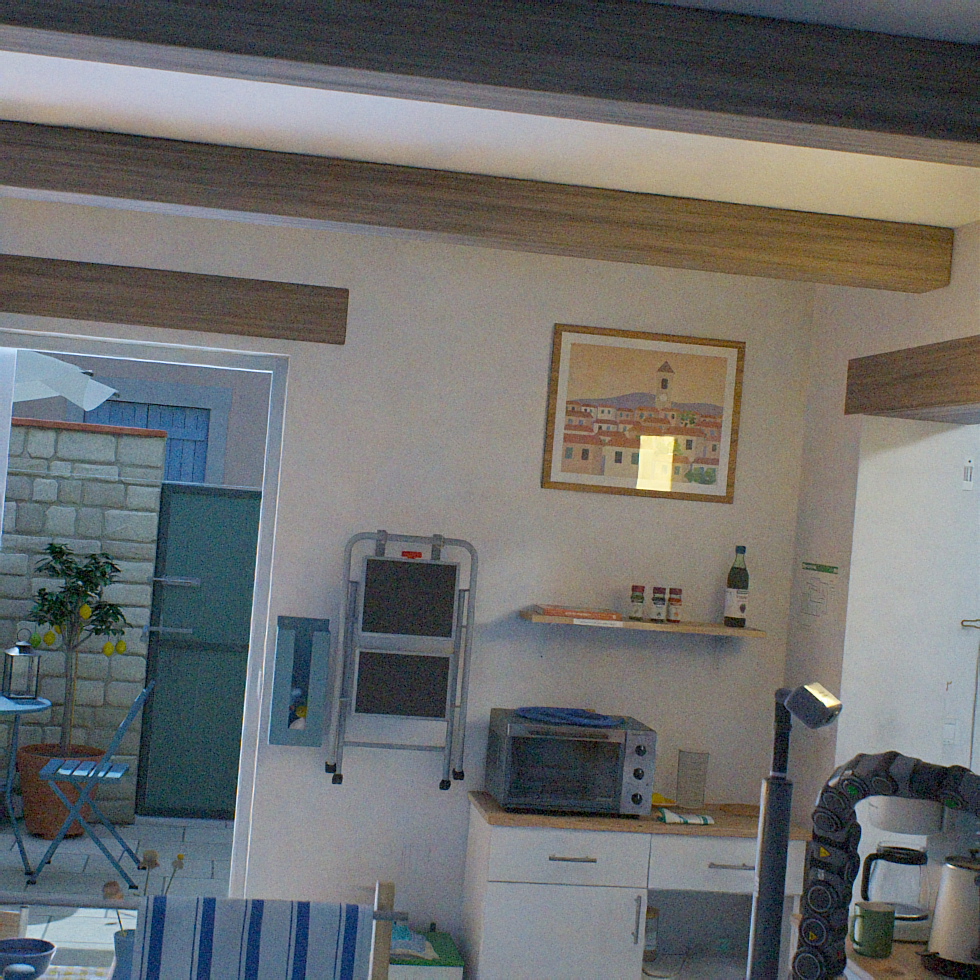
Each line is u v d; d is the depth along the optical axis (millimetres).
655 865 4704
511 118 3404
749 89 2573
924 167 3546
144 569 8255
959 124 2628
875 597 4721
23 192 3904
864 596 4716
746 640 5160
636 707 5106
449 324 5006
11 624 8161
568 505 5068
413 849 4998
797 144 2740
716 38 2564
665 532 5117
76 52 2523
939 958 3276
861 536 4714
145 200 3883
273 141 3826
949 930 3268
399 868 4992
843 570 4760
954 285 4179
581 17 2530
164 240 4870
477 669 5026
